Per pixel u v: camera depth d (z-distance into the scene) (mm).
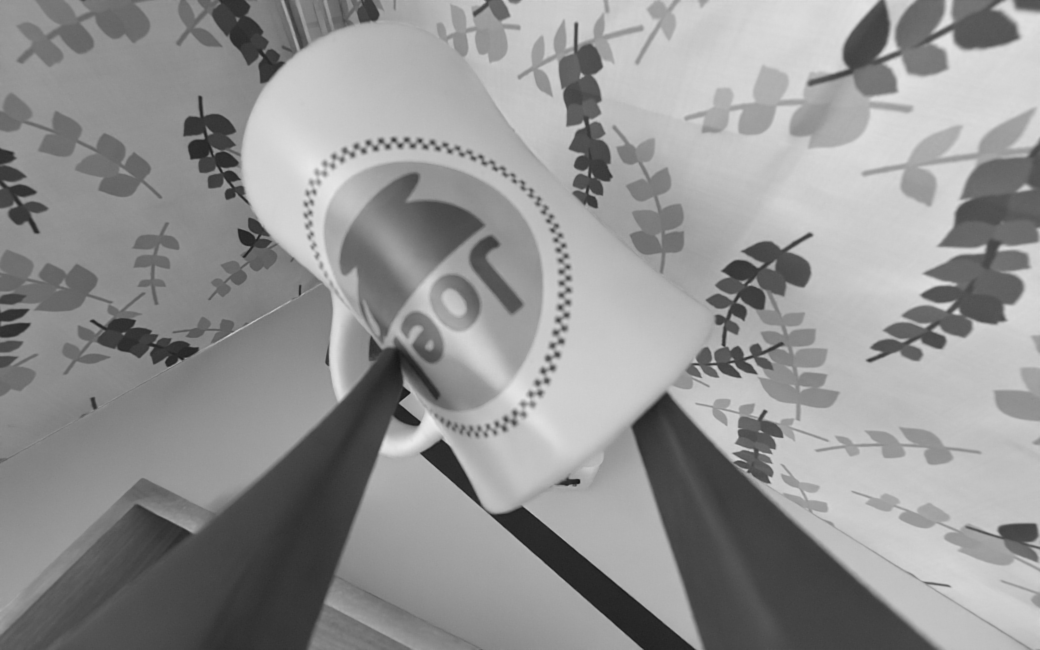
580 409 78
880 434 189
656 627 204
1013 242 124
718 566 55
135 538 195
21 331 230
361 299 101
